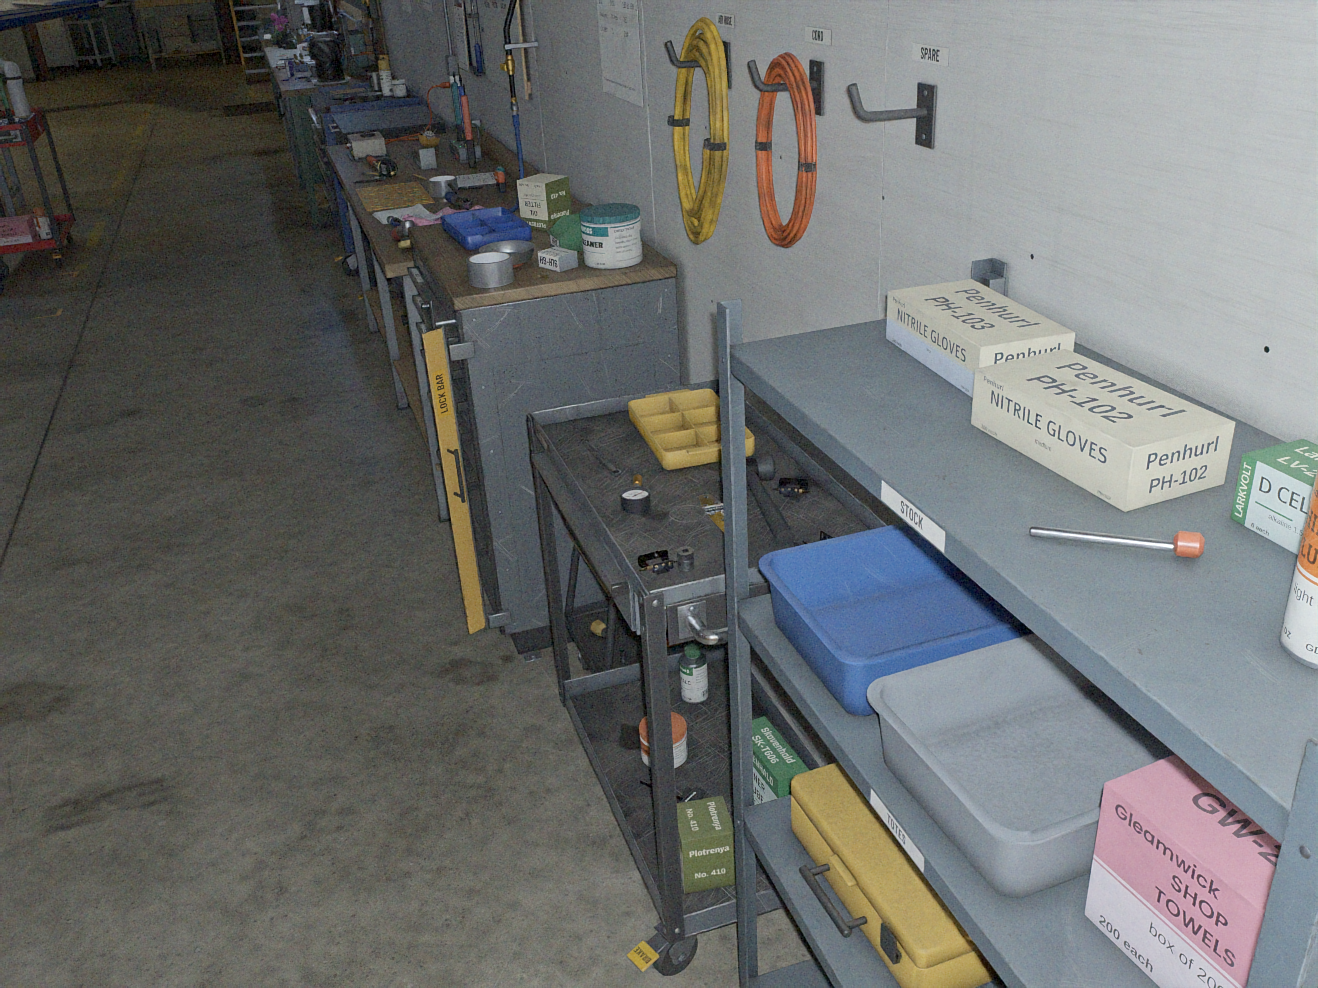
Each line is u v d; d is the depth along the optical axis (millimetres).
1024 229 1546
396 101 6480
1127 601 938
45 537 4061
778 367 1453
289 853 2601
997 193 1588
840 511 2072
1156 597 941
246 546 3917
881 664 1417
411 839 2619
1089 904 1149
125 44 19703
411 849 2590
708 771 2554
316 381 5308
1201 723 798
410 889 2483
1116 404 1130
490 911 2415
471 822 2657
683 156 2558
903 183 1819
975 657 1389
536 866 2522
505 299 2792
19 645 3441
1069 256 1468
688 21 2555
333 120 6159
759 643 1629
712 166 2366
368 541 3899
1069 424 1114
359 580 3670
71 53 19537
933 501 1111
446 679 3164
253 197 9091
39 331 6243
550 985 2240
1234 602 928
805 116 1953
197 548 3924
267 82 16021
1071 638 908
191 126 12699
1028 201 1526
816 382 1400
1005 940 1138
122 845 2655
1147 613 921
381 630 3402
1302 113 1100
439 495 3952
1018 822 1276
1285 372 1179
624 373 2979
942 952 1501
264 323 6142
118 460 4628
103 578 3775
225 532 4017
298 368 5480
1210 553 997
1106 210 1386
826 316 2181
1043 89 1453
